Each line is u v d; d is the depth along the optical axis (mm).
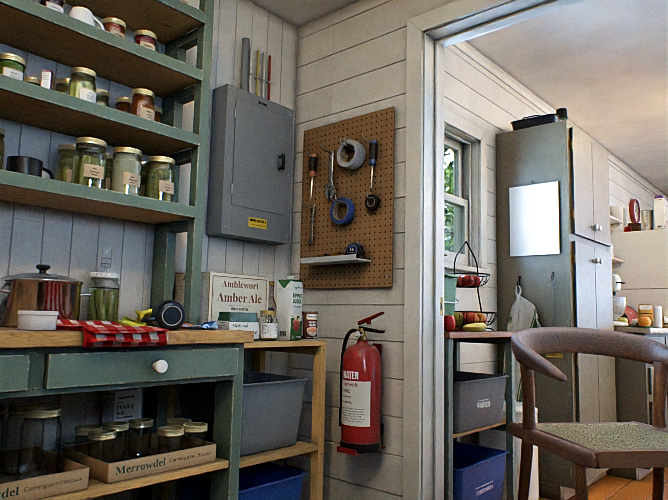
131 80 1988
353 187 2374
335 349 2379
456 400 2313
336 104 2517
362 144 2365
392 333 2199
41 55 1810
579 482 1866
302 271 2521
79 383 1348
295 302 2097
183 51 2126
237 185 2268
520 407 2830
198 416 2015
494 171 3421
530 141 3301
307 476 2411
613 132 4656
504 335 2615
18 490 1269
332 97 2538
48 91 1580
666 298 4425
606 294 3482
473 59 3280
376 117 2330
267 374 2277
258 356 2367
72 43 1724
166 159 1892
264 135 2393
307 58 2670
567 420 3012
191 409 2043
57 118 1712
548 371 2041
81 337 1347
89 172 1688
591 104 4073
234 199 2253
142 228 2057
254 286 2112
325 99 2565
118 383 1421
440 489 2133
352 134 2407
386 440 2168
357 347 2119
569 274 3081
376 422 2088
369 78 2405
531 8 2028
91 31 1684
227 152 2246
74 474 1362
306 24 2698
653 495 2308
